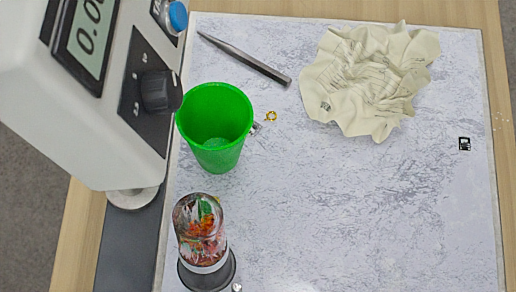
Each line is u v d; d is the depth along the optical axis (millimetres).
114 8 444
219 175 854
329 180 852
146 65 484
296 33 951
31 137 439
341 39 896
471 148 874
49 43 380
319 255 809
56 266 888
